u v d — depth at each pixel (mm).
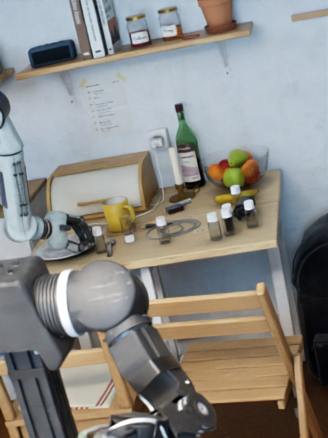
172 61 3405
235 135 3469
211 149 3498
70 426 1598
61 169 3499
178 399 1460
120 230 3149
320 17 3289
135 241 3057
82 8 3186
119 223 3140
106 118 3504
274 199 3158
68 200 3370
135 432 1267
